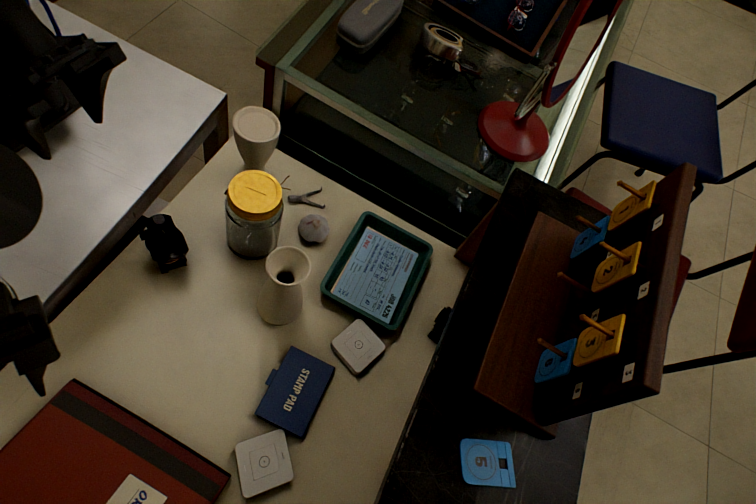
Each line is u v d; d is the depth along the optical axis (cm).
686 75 269.3
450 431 52.4
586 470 159.6
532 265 62.9
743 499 168.3
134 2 202.6
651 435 170.5
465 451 51.5
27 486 61.1
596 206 151.4
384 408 75.9
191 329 74.5
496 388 54.1
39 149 58.7
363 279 84.1
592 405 45.7
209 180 86.8
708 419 178.5
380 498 48.0
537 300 60.6
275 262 69.0
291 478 67.3
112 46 55.4
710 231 221.2
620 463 163.4
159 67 97.9
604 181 221.4
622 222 54.3
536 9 107.2
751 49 291.4
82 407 65.6
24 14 50.9
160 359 71.7
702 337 194.1
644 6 289.9
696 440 173.7
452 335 57.5
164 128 91.9
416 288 86.8
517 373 55.5
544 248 64.6
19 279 74.5
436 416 52.7
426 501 48.8
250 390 72.5
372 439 73.5
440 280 88.8
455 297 87.9
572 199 72.0
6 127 57.2
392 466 49.5
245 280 79.9
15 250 76.2
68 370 68.7
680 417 176.2
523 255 63.3
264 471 66.9
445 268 90.2
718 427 178.0
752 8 310.4
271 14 219.2
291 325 78.3
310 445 71.1
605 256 58.0
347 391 75.7
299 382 73.2
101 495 62.1
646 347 42.0
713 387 184.9
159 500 63.0
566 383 50.9
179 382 70.9
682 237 48.4
